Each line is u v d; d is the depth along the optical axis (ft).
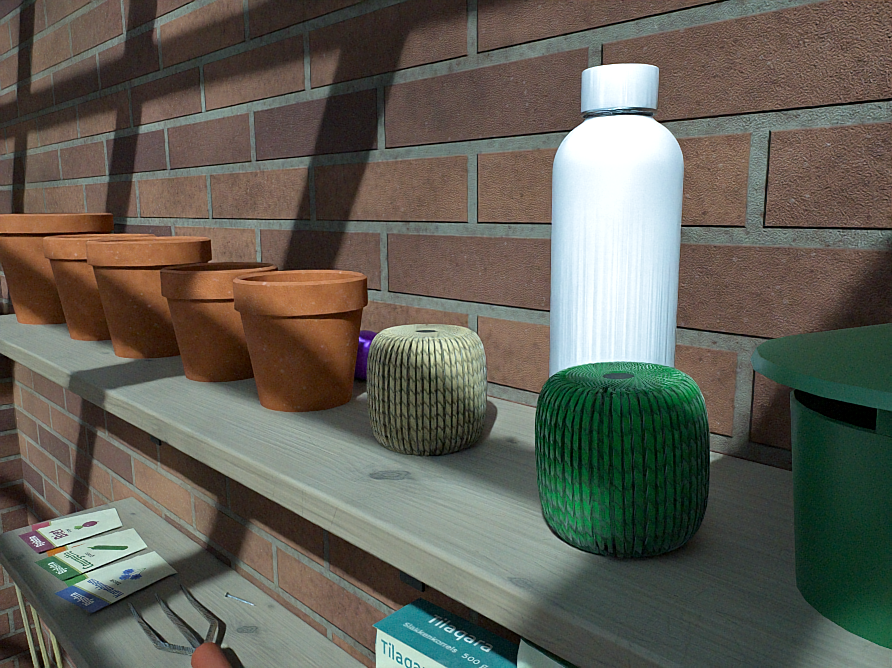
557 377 1.058
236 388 1.962
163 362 2.298
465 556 1.014
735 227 1.356
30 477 5.496
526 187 1.702
